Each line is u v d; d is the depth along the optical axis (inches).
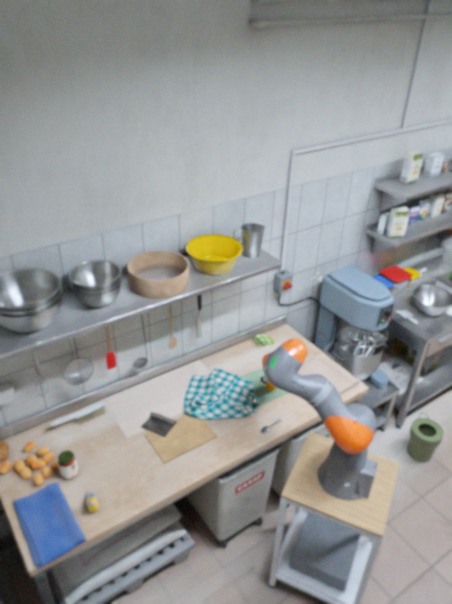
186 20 82.82
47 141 79.44
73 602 100.81
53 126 78.89
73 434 102.03
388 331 144.77
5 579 111.28
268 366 86.82
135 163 89.70
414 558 118.28
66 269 91.88
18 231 83.59
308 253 128.39
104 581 103.39
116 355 108.29
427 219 142.99
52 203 84.61
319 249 130.12
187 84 88.20
